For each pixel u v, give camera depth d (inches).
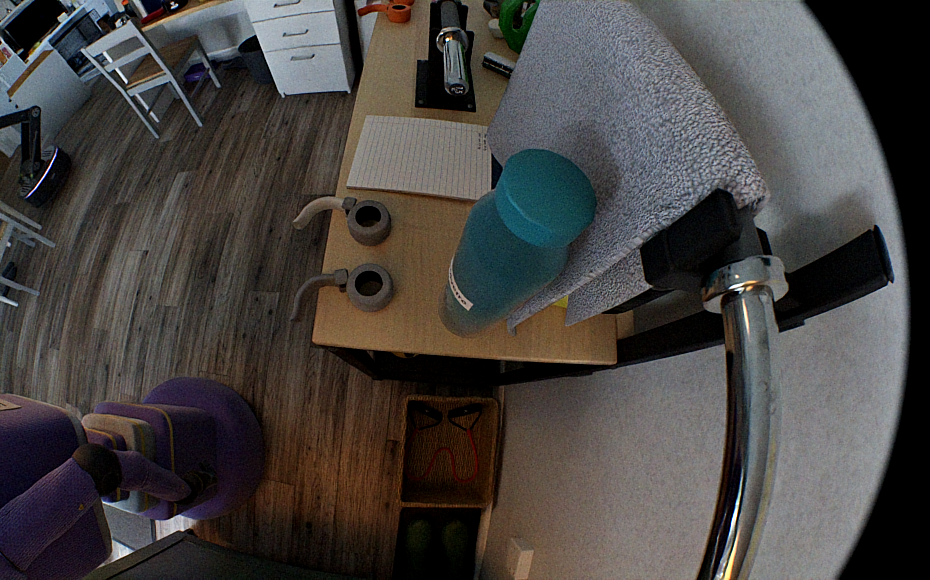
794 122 3.30
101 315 53.38
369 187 16.67
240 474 38.71
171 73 47.54
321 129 59.61
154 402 41.04
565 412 23.83
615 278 8.31
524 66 10.73
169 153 62.48
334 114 60.53
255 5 38.44
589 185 5.74
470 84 18.55
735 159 2.79
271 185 56.88
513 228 6.26
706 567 2.25
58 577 10.02
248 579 31.55
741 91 5.47
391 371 43.08
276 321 50.26
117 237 57.79
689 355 11.03
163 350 50.46
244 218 55.47
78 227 60.48
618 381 17.09
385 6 21.21
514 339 14.54
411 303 15.28
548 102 9.72
